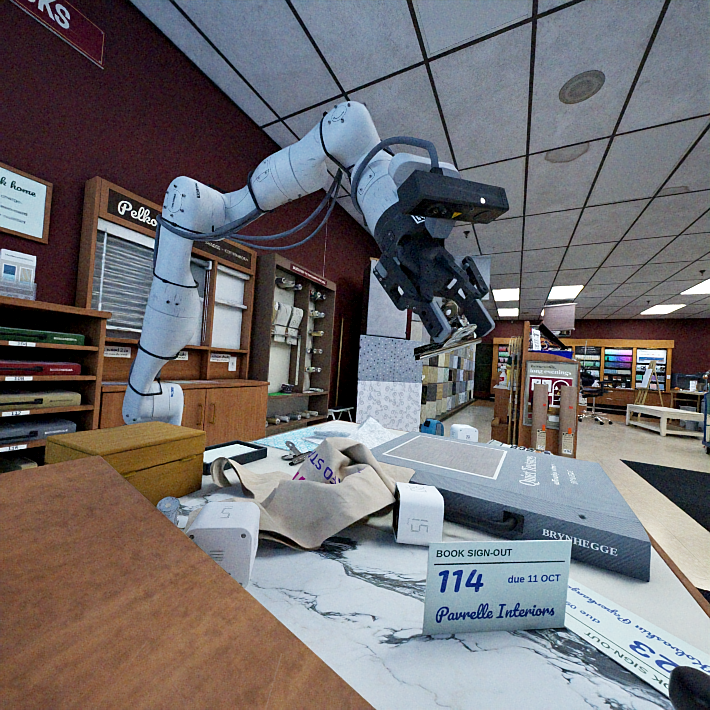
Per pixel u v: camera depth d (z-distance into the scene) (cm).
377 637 24.5
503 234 443.3
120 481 24.8
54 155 154.0
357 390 341.5
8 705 11.5
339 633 24.7
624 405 925.9
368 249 473.4
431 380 542.9
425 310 31.2
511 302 854.6
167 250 55.2
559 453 272.4
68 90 157.5
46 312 129.1
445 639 24.8
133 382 62.6
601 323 1002.7
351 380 444.5
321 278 317.4
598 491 47.0
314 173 46.3
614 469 347.1
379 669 22.0
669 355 907.7
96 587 16.4
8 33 138.6
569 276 606.3
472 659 23.2
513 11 171.2
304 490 39.1
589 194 334.3
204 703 13.1
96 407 135.8
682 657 24.3
